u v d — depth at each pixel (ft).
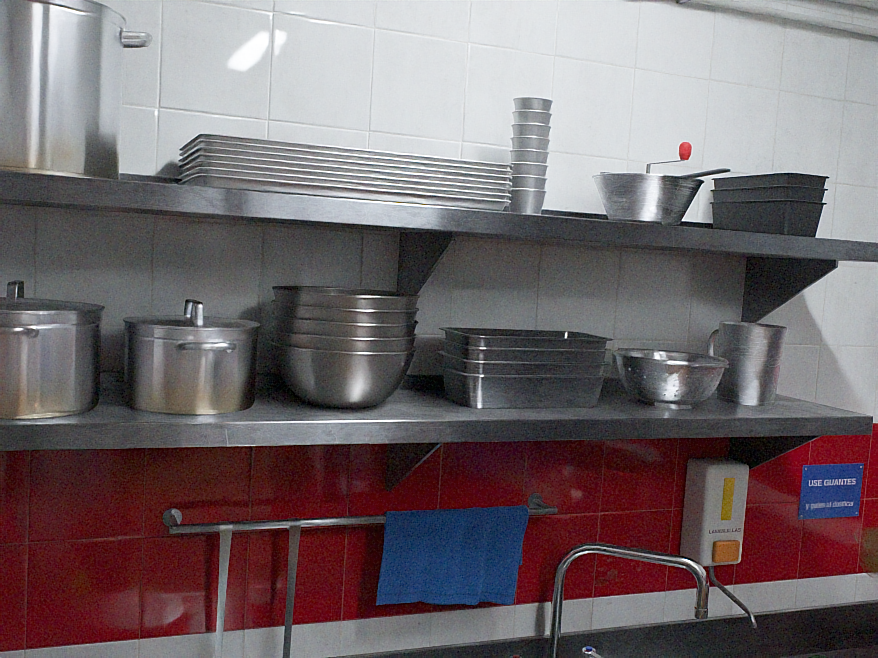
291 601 5.911
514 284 6.547
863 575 8.062
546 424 5.467
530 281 6.590
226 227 5.781
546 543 6.861
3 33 4.266
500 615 6.782
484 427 5.320
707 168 7.042
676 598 7.349
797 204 6.206
